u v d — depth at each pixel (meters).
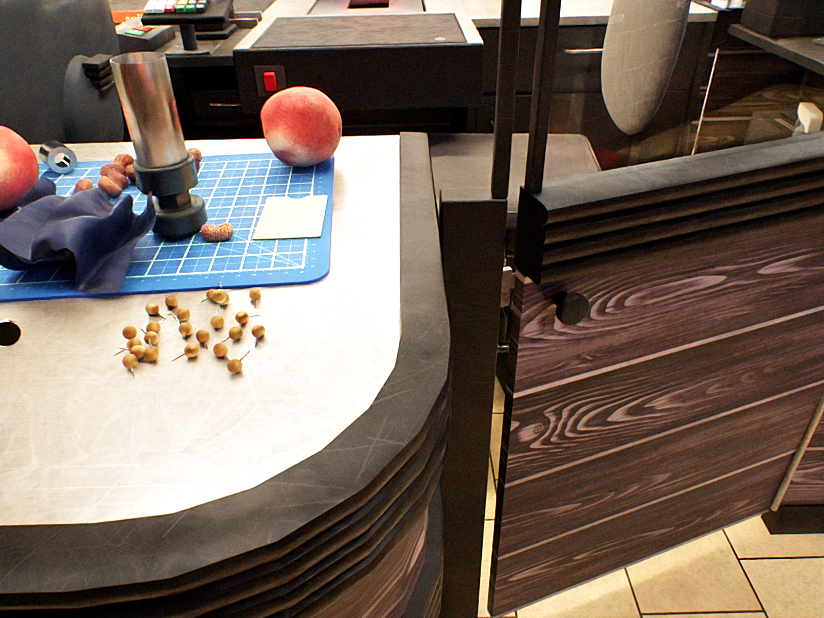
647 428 0.912
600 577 1.108
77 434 0.364
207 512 0.312
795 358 0.956
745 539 1.234
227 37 1.379
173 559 0.292
